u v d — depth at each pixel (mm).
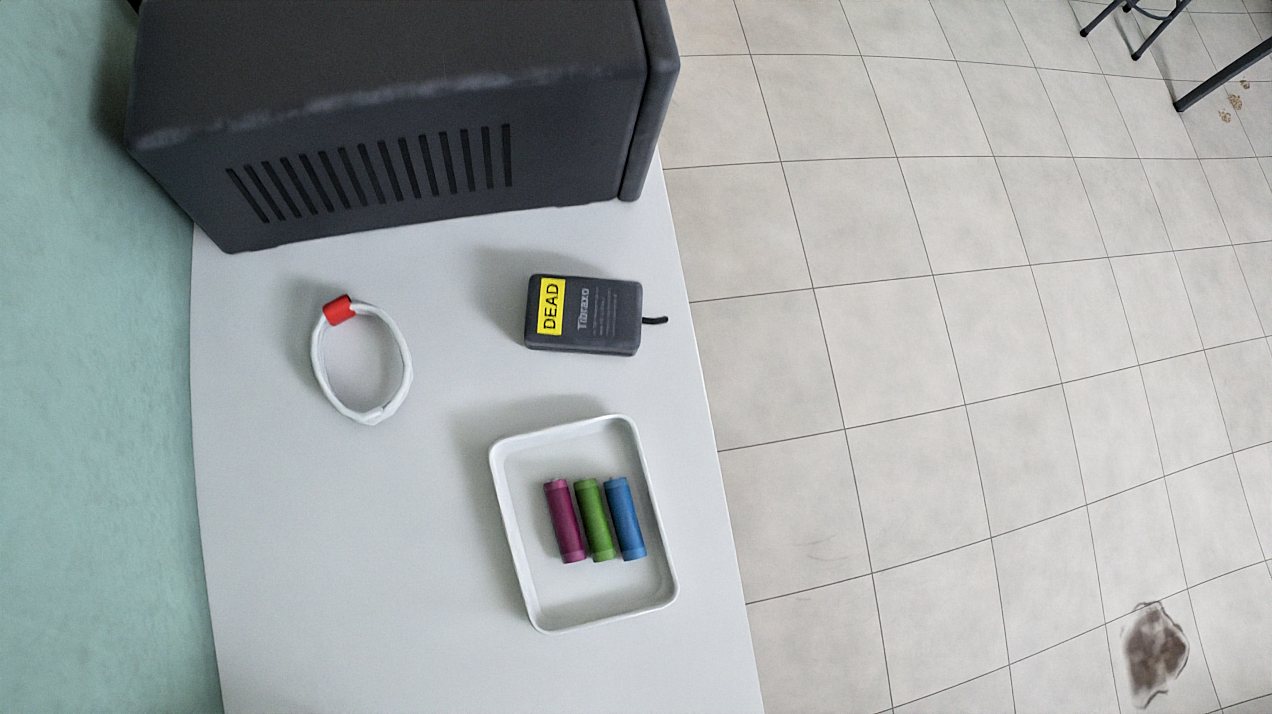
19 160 261
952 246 1636
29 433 249
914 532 1442
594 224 491
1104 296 1685
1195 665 1460
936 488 1474
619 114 380
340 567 407
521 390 454
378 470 427
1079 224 1731
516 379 456
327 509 415
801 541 1403
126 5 352
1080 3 2000
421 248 468
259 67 313
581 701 409
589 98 360
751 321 1505
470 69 329
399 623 404
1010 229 1681
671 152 1580
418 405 442
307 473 419
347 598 403
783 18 1738
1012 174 1730
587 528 424
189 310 429
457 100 337
